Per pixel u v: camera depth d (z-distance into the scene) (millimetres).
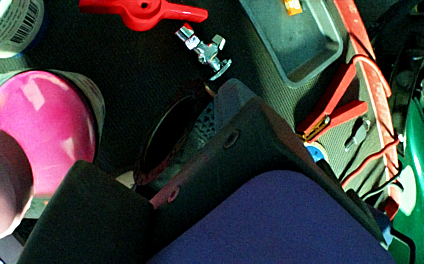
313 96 383
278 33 337
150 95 307
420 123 699
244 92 85
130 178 259
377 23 937
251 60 337
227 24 316
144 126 313
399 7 951
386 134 449
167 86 311
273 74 352
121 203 52
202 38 286
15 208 66
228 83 101
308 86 376
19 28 168
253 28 305
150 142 138
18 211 67
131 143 312
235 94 84
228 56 326
